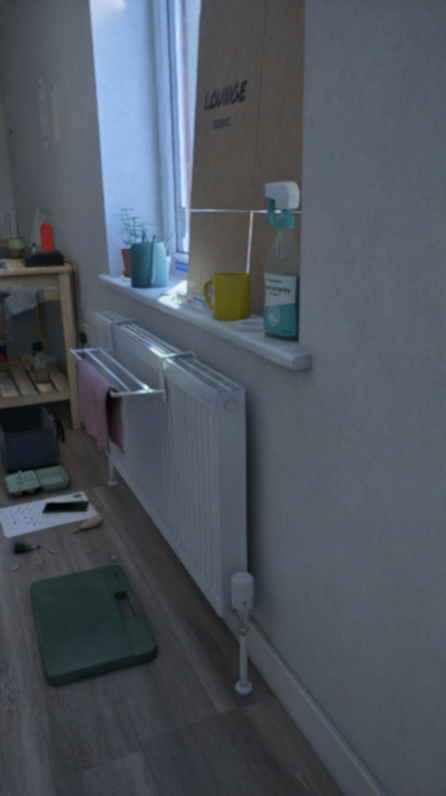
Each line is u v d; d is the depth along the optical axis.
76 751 1.242
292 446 1.180
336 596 1.104
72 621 1.582
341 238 0.951
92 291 2.611
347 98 0.895
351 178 0.910
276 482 1.262
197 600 1.698
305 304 1.071
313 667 1.220
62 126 2.724
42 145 3.245
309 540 1.167
